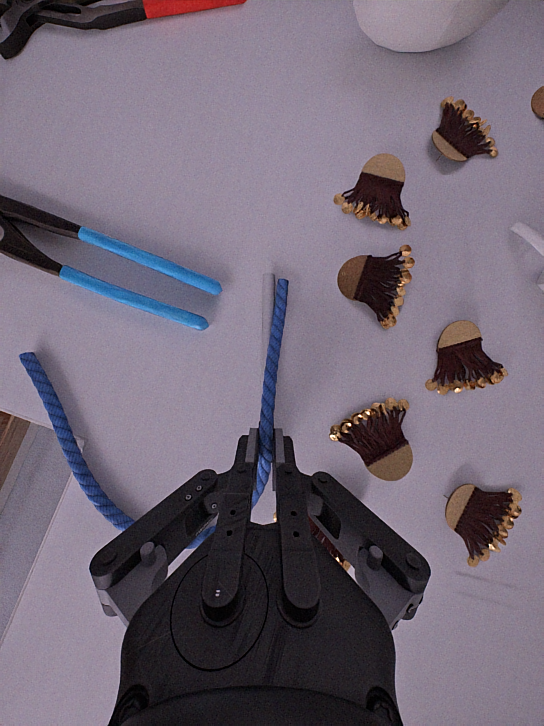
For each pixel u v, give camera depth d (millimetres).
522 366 210
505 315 213
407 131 224
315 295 209
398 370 206
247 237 211
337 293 209
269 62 225
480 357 205
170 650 70
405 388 205
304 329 206
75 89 216
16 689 177
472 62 232
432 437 202
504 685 189
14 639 180
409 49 215
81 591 184
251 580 86
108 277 204
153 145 215
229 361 202
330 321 207
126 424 195
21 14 208
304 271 210
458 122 225
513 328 212
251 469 135
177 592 82
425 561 93
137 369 199
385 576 94
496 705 187
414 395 205
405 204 218
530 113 230
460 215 219
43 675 178
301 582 79
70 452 183
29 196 207
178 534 111
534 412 207
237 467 134
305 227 213
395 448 194
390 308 204
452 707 186
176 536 110
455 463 201
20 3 209
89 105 216
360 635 74
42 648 180
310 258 211
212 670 66
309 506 130
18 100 214
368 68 228
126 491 191
